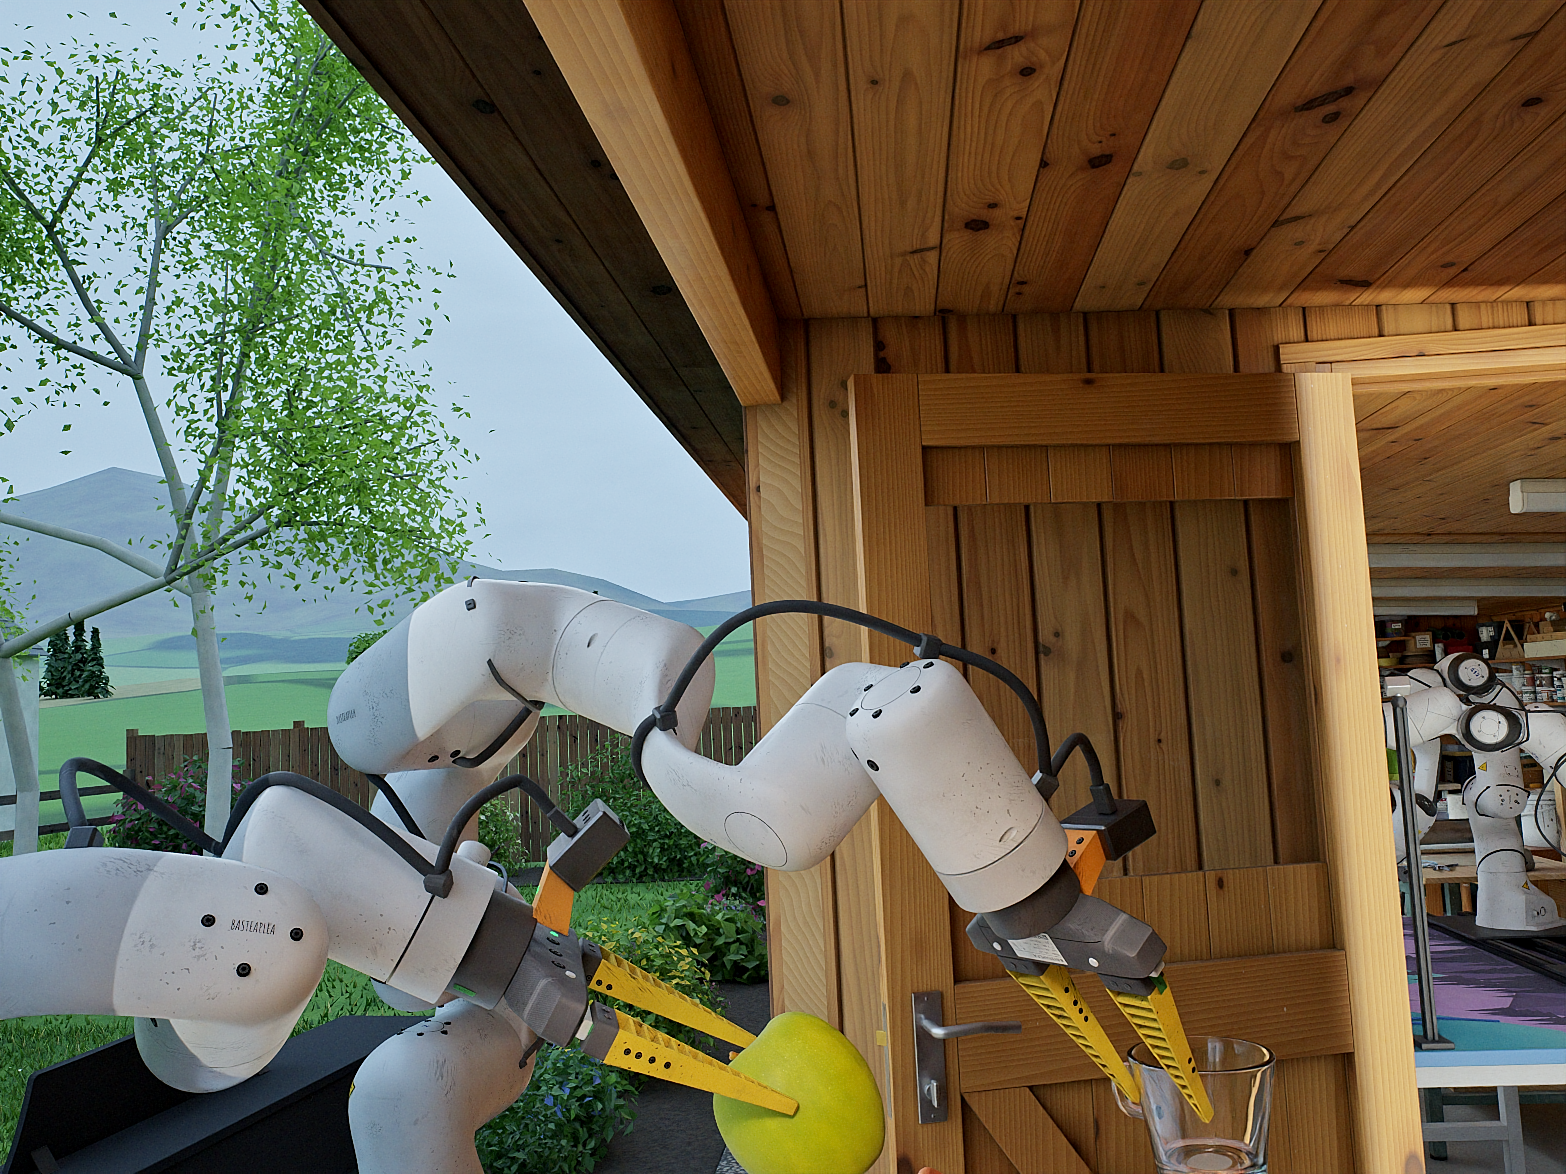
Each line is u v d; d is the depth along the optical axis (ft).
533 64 4.231
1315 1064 6.189
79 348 35.296
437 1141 3.029
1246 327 6.776
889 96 4.440
